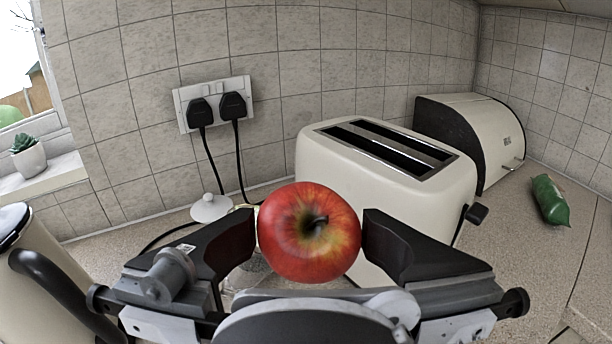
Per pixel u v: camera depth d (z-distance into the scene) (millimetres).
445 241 249
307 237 138
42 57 320
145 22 325
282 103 528
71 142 461
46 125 413
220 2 370
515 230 405
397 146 307
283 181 611
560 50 478
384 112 675
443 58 692
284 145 578
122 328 246
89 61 303
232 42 419
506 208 470
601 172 451
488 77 766
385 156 312
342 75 562
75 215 396
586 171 500
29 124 384
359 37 532
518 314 67
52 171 370
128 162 421
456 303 69
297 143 367
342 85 574
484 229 422
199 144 483
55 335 148
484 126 527
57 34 250
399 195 234
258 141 543
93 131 359
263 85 490
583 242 334
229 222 132
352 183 280
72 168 374
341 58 539
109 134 379
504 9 594
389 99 662
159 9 325
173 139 451
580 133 497
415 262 91
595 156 463
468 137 507
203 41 393
